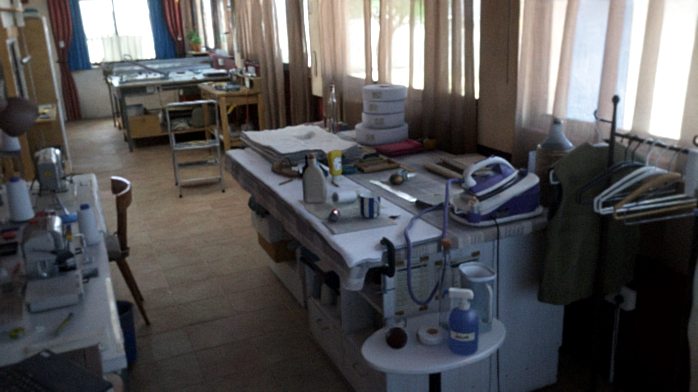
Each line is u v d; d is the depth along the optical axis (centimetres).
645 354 266.7
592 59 259.6
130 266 445.5
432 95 379.6
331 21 505.6
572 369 298.6
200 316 367.4
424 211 251.5
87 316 204.9
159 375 309.1
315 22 544.8
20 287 229.5
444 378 260.5
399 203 273.9
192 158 768.8
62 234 231.6
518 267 261.4
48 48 676.3
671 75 226.0
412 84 397.1
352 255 214.7
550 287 236.9
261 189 311.5
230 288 402.7
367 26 440.7
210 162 639.4
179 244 483.7
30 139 674.6
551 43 280.0
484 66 330.9
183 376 307.4
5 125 276.4
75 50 1063.5
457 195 252.2
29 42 667.8
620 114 249.5
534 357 279.0
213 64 992.0
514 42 305.6
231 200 590.5
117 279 424.4
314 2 539.6
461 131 356.5
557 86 278.6
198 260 450.7
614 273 241.5
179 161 756.3
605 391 280.9
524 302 267.9
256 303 380.5
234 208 566.1
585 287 239.4
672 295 249.1
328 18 507.3
